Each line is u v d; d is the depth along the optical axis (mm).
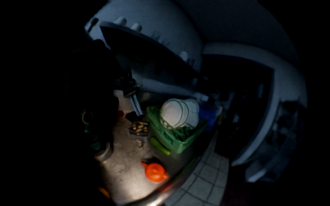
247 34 338
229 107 2721
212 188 272
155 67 591
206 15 369
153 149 249
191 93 1408
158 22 318
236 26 333
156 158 204
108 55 78
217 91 3126
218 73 1799
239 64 873
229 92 2717
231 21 295
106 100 263
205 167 696
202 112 1162
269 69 375
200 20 508
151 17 229
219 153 1047
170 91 900
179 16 396
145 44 289
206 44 1073
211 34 778
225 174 483
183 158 248
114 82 315
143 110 598
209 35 826
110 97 291
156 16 249
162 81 734
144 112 577
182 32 600
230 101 2697
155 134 364
